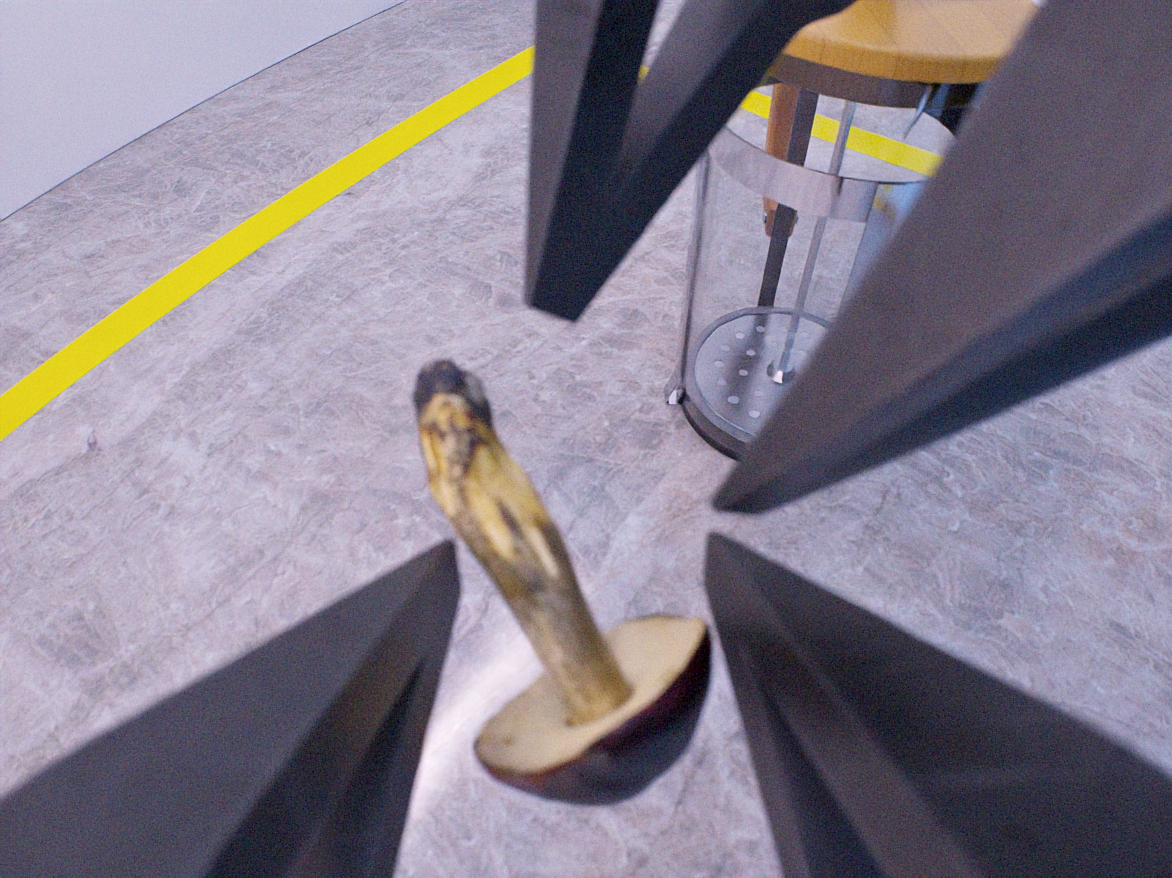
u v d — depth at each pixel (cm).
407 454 34.8
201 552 31.6
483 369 38.2
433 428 10.3
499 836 24.4
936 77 18.1
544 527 9.7
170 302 42.3
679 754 8.7
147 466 34.6
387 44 64.7
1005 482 33.2
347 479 34.0
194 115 57.7
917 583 30.1
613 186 9.9
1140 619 28.5
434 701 9.3
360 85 59.4
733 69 9.8
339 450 35.0
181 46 55.0
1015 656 27.9
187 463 34.7
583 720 9.3
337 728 6.2
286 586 30.5
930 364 5.6
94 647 28.6
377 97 57.8
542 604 9.2
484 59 61.8
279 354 39.2
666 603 29.8
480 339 39.6
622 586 30.4
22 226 48.6
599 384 37.4
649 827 24.5
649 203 10.3
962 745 5.1
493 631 29.2
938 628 28.8
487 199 47.9
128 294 43.0
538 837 24.3
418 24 67.5
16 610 29.6
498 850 24.1
